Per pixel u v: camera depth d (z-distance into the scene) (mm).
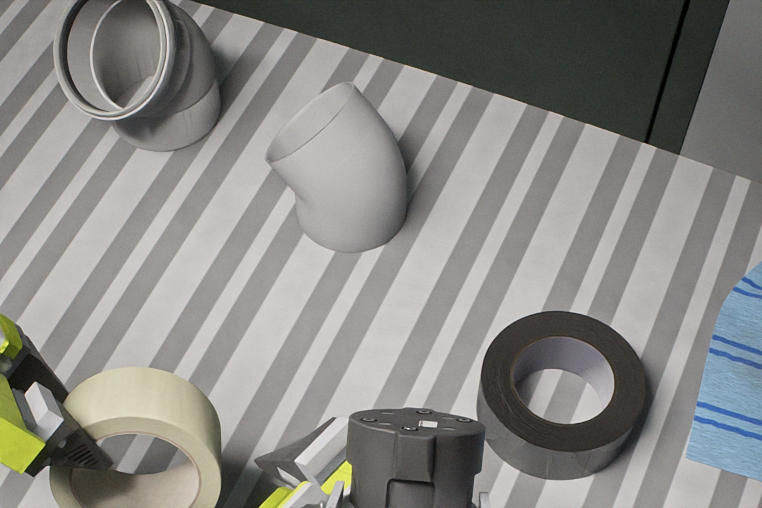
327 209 927
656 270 971
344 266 968
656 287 964
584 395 919
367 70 1064
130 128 998
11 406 613
